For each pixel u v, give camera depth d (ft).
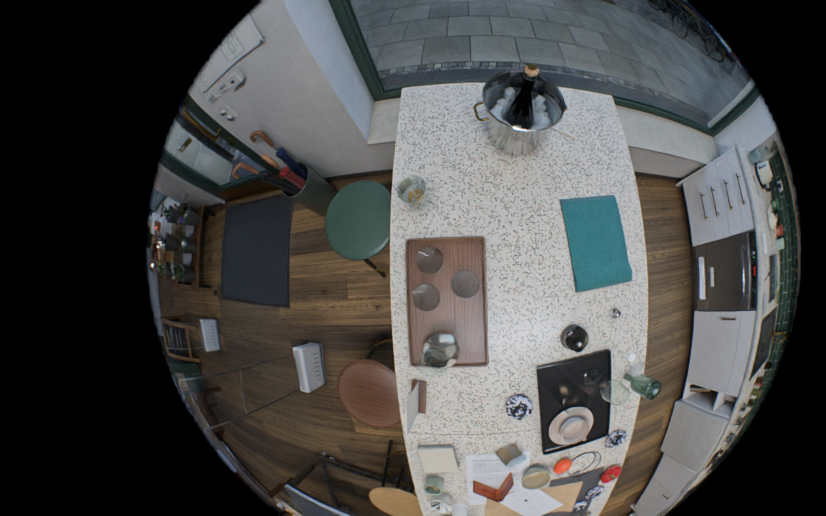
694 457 2.965
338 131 3.997
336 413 5.287
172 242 3.749
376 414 3.321
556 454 2.462
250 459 4.633
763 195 2.945
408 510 3.021
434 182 2.843
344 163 5.221
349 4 2.129
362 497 4.853
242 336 5.458
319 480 4.866
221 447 2.459
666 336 5.549
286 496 4.415
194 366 4.650
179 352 3.722
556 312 2.684
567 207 2.790
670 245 5.841
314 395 5.332
